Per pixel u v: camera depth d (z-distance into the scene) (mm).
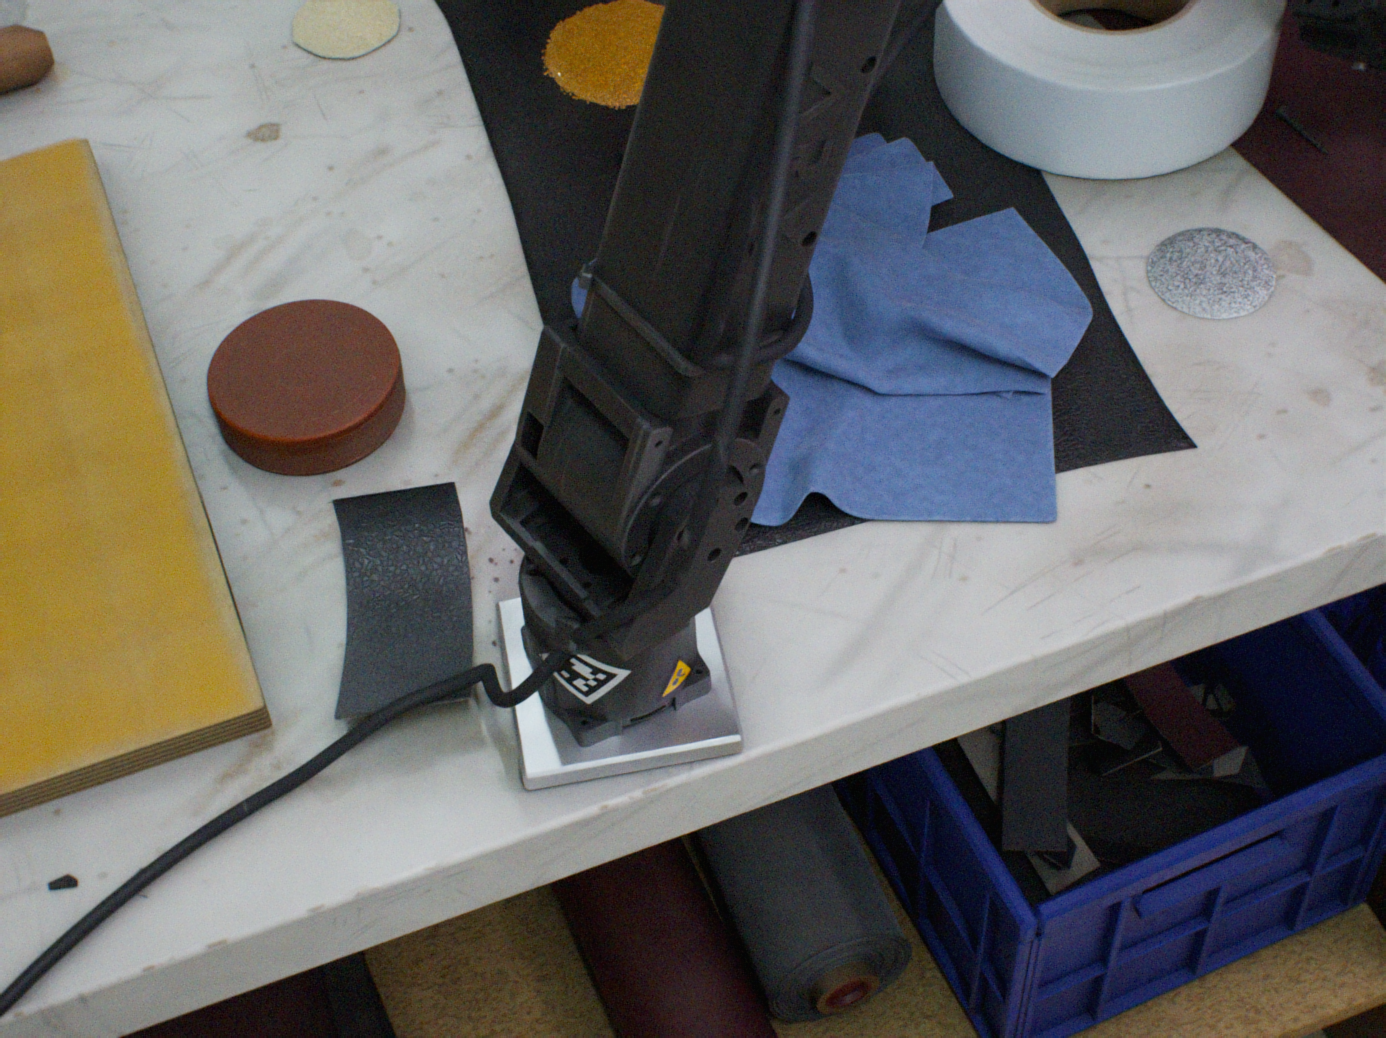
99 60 1043
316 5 1050
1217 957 1401
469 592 829
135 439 866
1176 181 960
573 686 753
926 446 865
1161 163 955
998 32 945
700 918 1363
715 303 628
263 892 752
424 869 756
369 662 806
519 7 1054
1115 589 820
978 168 969
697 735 772
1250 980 1407
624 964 1348
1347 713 1338
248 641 820
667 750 769
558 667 734
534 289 932
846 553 836
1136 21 1029
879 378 880
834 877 1358
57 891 755
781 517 844
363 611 826
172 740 778
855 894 1354
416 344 915
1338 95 991
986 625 811
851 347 889
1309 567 831
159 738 776
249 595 834
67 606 814
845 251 895
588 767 767
